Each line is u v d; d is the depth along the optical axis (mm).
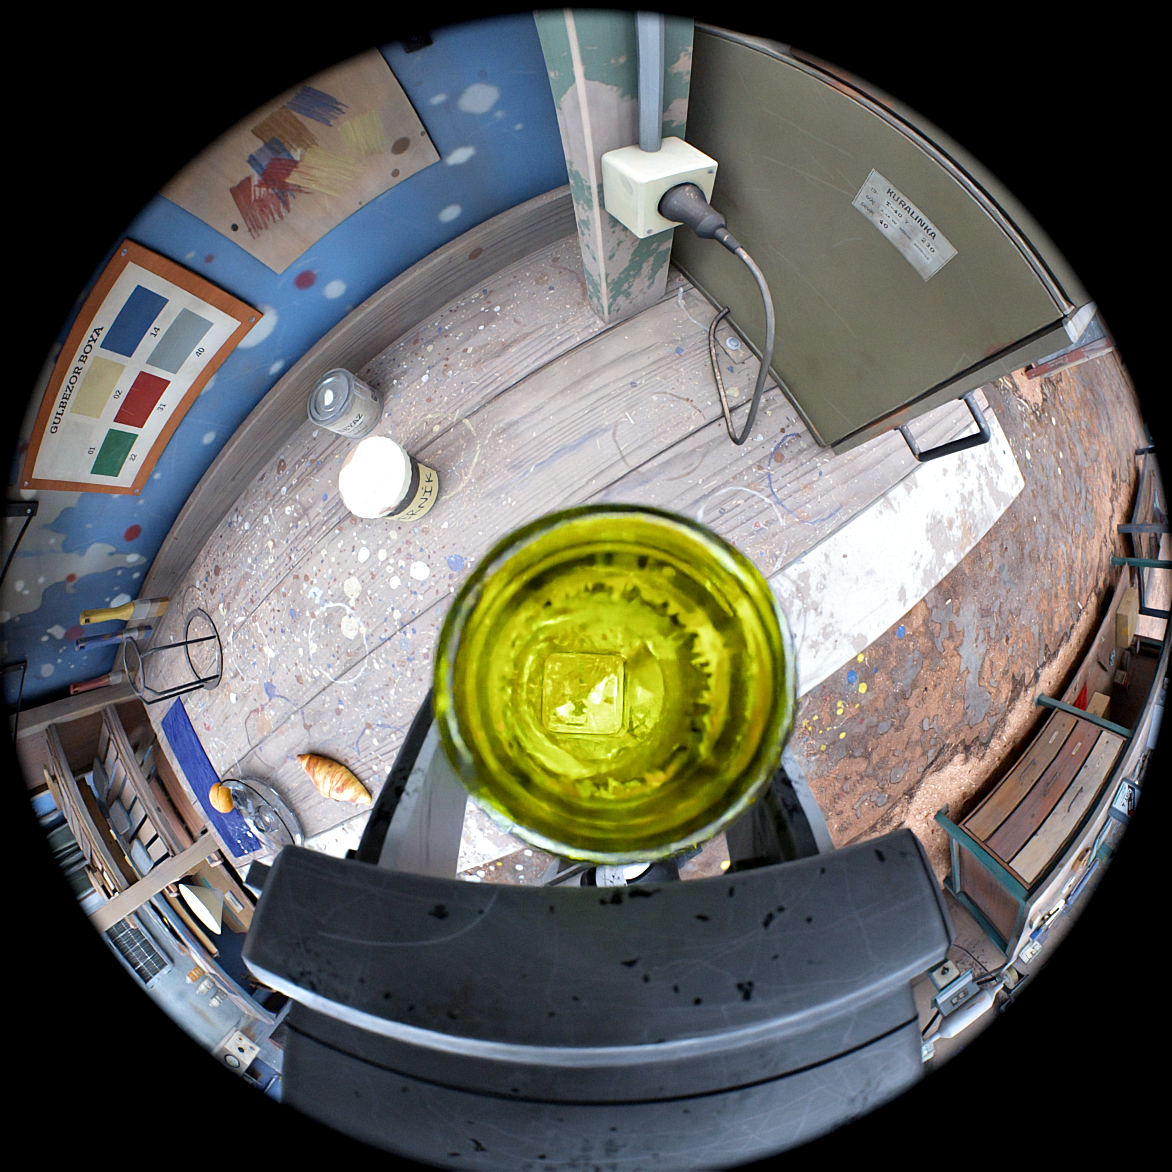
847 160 113
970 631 1218
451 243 368
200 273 189
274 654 524
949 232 97
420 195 298
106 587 394
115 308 114
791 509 449
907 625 1250
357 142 170
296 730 532
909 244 135
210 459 449
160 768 721
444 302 455
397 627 500
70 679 381
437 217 348
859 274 201
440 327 466
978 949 724
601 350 453
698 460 455
